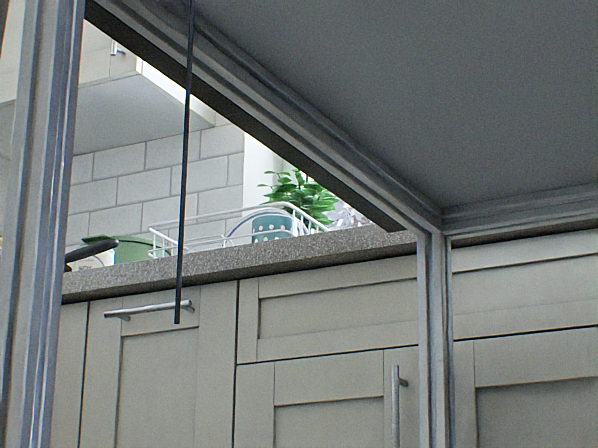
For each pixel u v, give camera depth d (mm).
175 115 2919
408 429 1885
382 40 1322
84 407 2179
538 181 1679
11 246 1015
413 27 1295
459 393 1864
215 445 2033
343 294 2015
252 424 2013
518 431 1813
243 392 2038
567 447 1773
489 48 1334
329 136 1517
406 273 1965
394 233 1950
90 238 2669
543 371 1815
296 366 2007
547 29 1293
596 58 1350
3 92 2880
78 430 2171
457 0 1242
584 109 1469
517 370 1833
